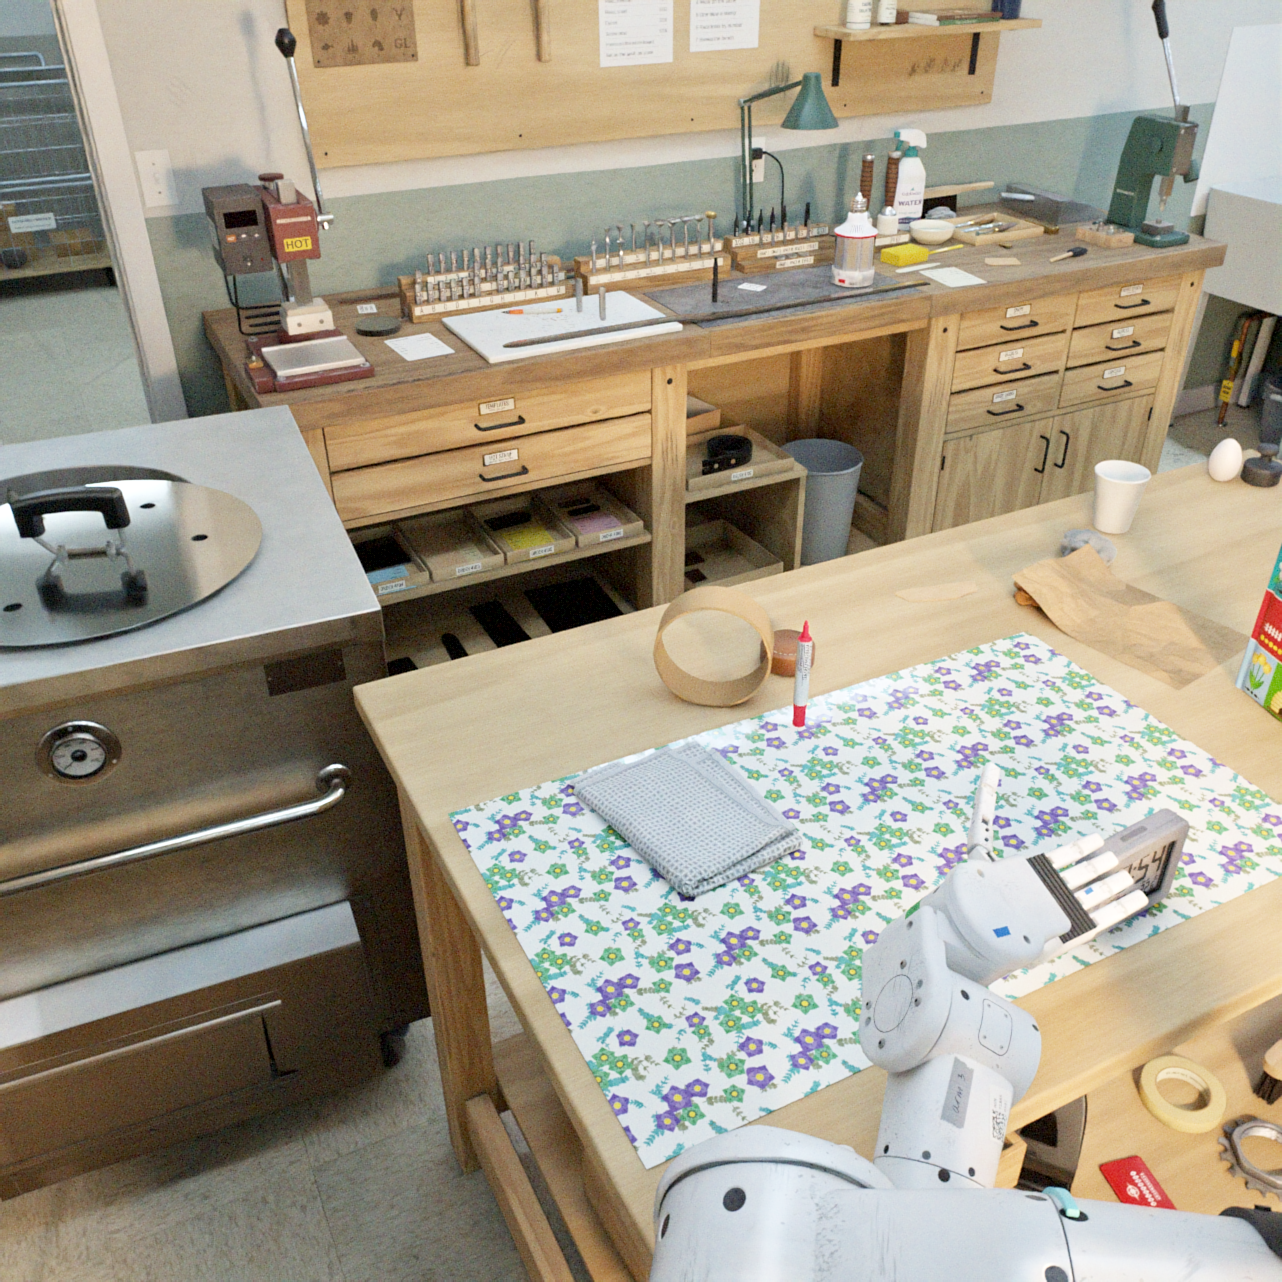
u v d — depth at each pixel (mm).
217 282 2802
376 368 2473
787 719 1426
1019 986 1080
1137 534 1825
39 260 6107
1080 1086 1008
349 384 2395
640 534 2902
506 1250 1811
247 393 2440
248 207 2290
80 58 2461
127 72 2522
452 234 2998
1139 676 1501
